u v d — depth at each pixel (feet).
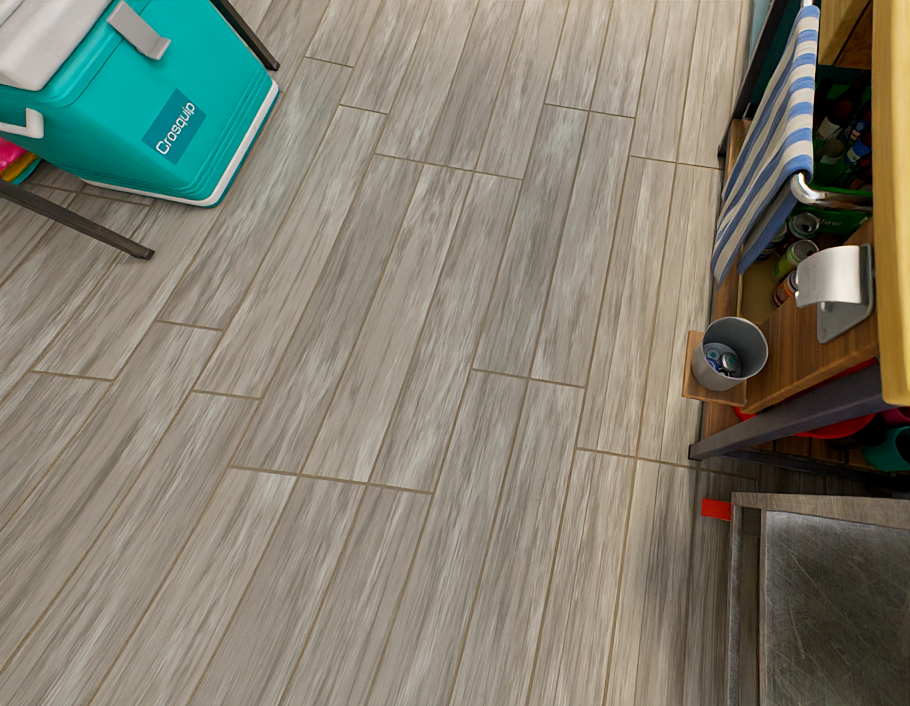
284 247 3.838
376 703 2.796
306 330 3.590
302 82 4.454
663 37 4.865
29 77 2.882
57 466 3.221
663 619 2.969
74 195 3.923
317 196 4.025
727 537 3.152
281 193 4.020
